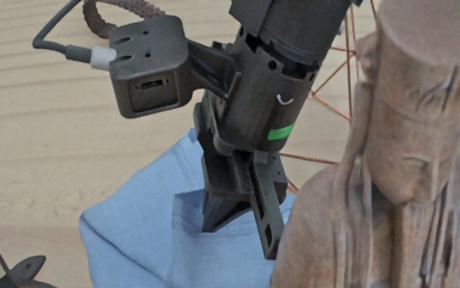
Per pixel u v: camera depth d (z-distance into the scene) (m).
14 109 0.541
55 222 0.448
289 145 0.516
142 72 0.248
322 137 0.524
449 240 0.193
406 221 0.167
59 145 0.507
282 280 0.201
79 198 0.466
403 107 0.138
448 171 0.159
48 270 0.418
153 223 0.421
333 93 0.568
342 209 0.177
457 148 0.157
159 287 0.403
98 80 0.572
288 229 0.194
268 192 0.289
